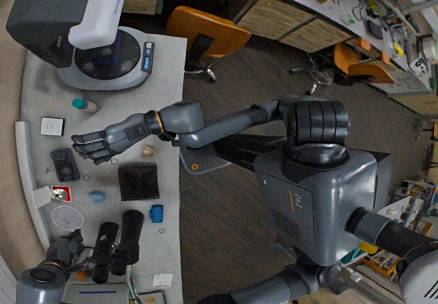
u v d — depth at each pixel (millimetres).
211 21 541
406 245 176
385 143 2726
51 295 165
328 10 844
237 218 1922
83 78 524
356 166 262
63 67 487
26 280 157
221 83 1555
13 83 440
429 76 1624
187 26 617
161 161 735
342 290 2758
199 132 396
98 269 431
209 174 1705
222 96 1585
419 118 3292
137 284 819
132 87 613
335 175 251
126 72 553
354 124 2276
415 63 1246
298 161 293
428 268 113
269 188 411
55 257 265
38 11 207
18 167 517
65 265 251
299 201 316
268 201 444
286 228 404
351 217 276
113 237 633
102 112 621
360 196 275
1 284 270
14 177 491
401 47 1222
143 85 648
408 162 3388
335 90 2026
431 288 106
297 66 1772
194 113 363
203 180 1698
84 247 691
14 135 490
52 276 191
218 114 1609
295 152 287
